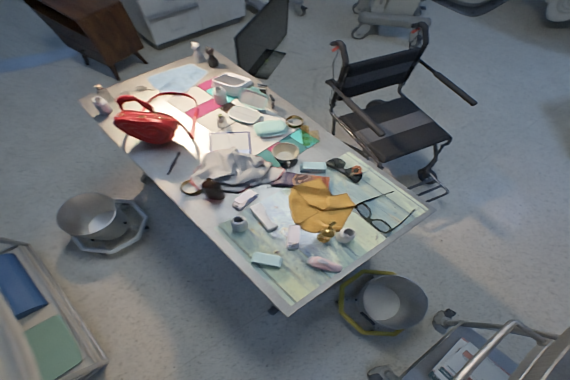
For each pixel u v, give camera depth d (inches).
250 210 41.96
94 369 53.75
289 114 50.72
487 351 39.04
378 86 68.77
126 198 79.83
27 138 87.89
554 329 68.48
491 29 122.06
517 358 65.35
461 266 74.39
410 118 70.04
